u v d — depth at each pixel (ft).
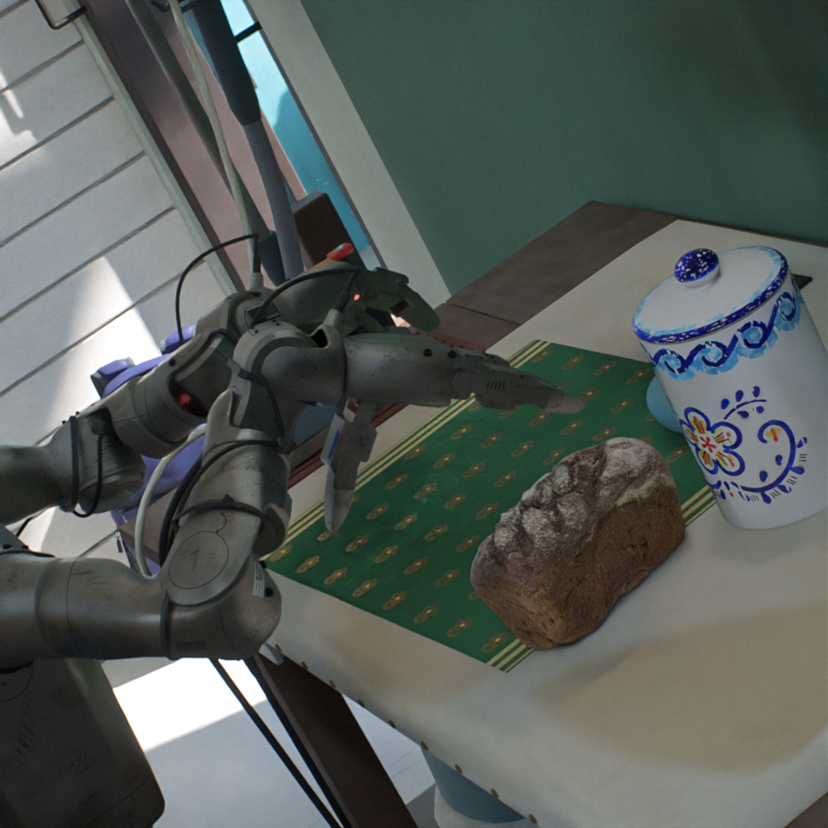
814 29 6.818
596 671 5.669
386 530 6.837
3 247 13.137
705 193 7.976
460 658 6.019
